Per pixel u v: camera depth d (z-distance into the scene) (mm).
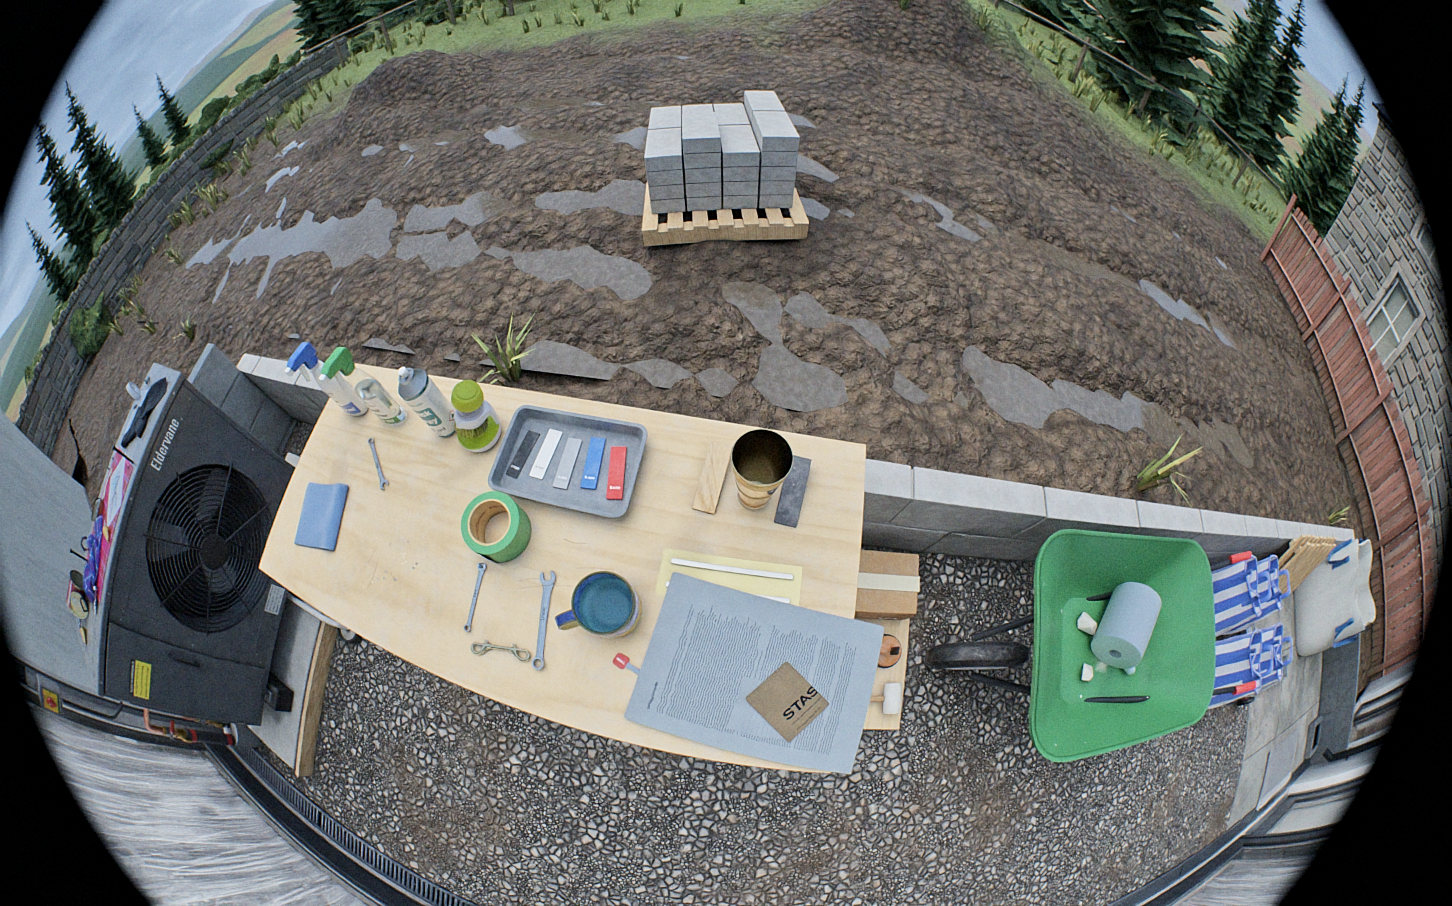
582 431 845
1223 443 2041
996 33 3776
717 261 2594
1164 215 3359
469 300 2476
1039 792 998
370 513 754
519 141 3488
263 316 2562
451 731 1163
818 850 997
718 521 764
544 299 2560
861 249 2582
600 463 809
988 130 3520
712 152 2293
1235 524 995
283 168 4215
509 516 701
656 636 667
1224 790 654
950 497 1123
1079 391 2260
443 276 2692
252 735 919
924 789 1081
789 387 2262
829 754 569
